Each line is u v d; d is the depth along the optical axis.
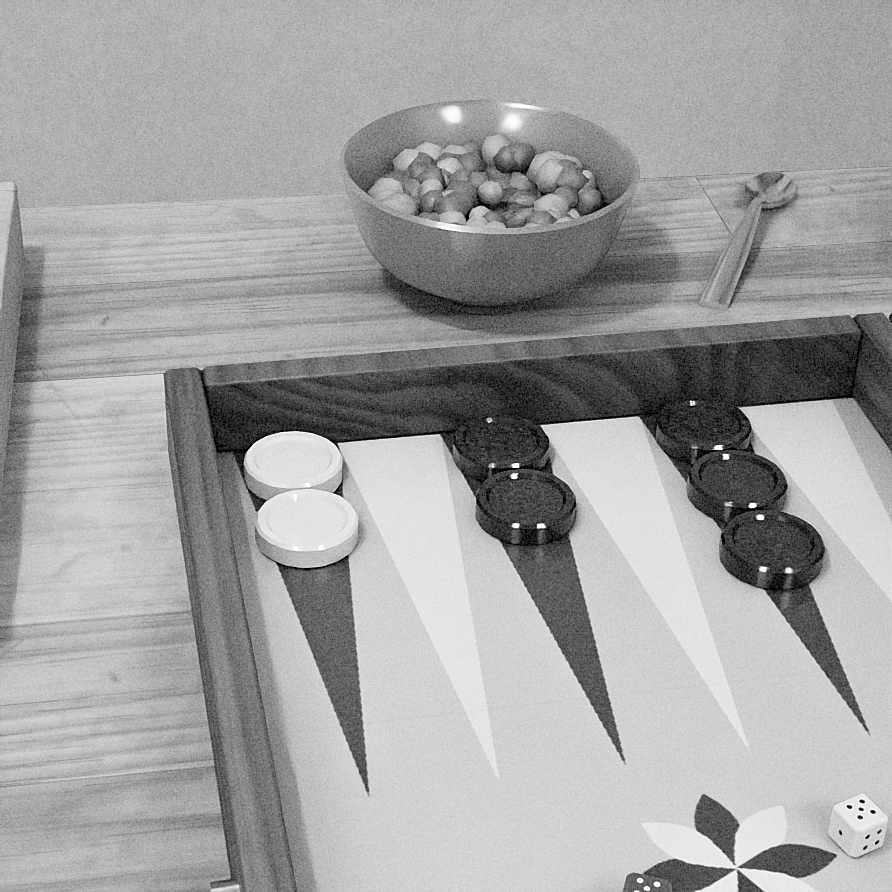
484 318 0.703
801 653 0.538
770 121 1.348
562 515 0.576
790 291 0.727
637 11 1.284
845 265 0.745
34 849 0.477
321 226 0.759
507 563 0.568
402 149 0.732
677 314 0.709
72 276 0.719
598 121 1.325
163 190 1.299
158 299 0.706
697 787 0.492
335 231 0.756
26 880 0.469
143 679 0.531
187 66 1.253
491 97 1.302
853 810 0.472
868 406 0.639
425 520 0.585
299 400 0.606
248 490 0.595
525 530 0.572
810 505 0.598
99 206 0.767
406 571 0.564
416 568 0.565
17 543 0.581
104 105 1.258
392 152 0.729
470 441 0.610
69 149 1.271
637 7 1.283
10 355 0.648
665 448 0.618
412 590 0.556
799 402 0.648
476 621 0.545
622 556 0.573
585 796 0.488
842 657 0.537
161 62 1.248
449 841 0.474
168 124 1.273
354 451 0.615
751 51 1.315
